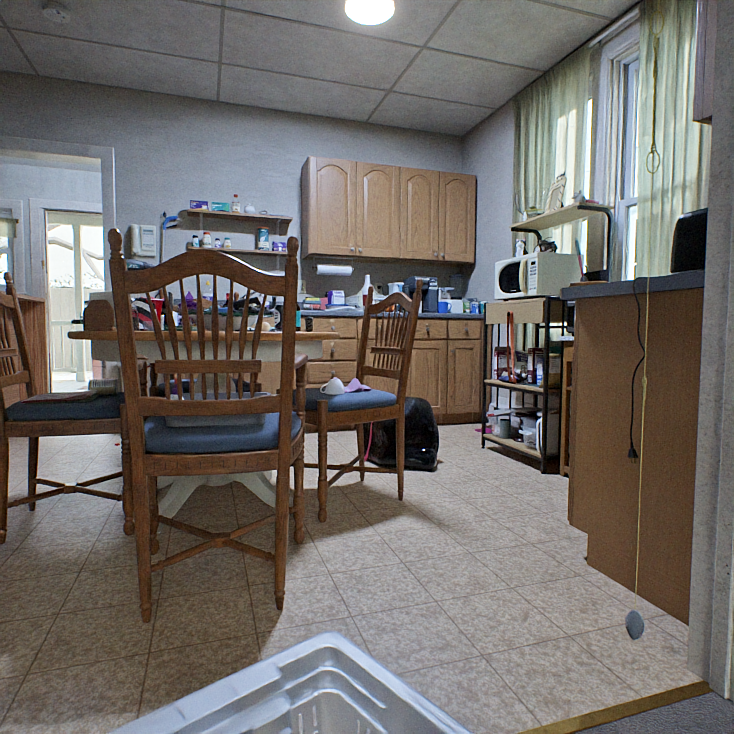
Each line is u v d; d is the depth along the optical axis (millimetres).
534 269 2798
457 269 4690
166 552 1722
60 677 1099
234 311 1929
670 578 1354
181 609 1370
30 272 5214
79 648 1199
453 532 1909
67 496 2296
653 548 1404
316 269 4096
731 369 1022
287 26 2974
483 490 2420
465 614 1354
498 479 2604
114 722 973
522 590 1482
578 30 2997
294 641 1231
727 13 1032
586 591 1479
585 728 963
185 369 1240
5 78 3510
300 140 4169
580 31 3006
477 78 3566
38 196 5196
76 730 953
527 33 3029
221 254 1196
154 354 1713
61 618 1324
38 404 1821
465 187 4319
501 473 2715
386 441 2803
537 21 2912
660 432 1378
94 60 3358
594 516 1617
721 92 1046
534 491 2410
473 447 3327
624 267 2940
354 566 1627
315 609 1374
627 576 1493
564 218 2995
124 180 3779
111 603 1398
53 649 1195
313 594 1452
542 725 972
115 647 1204
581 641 1238
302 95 3838
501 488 2453
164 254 3896
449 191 4270
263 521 1642
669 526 1355
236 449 1325
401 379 2206
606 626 1302
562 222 3103
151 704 1021
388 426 2795
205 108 3926
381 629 1283
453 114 4156
